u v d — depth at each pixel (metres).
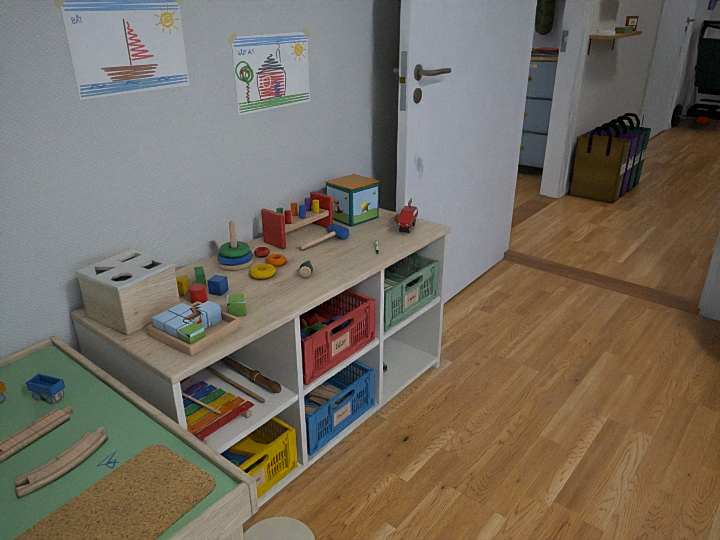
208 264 1.657
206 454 1.039
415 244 1.778
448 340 2.317
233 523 0.965
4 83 1.188
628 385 2.042
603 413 1.907
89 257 1.434
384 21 2.050
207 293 1.496
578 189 3.906
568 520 1.522
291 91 1.799
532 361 2.180
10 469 1.025
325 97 1.924
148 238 1.549
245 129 1.702
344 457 1.735
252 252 1.732
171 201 1.573
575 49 3.504
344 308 1.830
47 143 1.285
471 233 2.608
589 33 3.512
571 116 3.682
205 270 1.621
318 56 1.849
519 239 3.261
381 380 1.848
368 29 1.997
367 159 2.190
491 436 1.813
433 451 1.755
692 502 1.572
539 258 3.017
